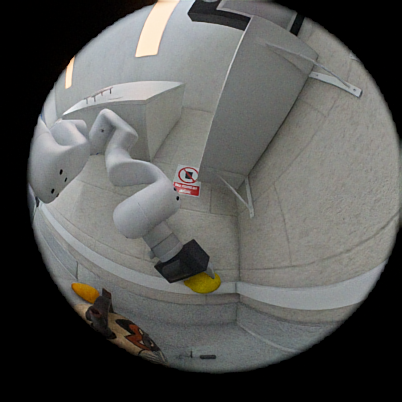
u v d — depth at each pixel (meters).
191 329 0.144
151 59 0.585
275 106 0.246
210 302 0.256
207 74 0.815
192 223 0.424
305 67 0.126
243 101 0.248
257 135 0.328
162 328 0.115
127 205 0.156
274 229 0.260
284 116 0.265
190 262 0.213
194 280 0.227
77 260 0.137
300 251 0.163
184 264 0.212
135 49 0.405
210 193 0.530
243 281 0.306
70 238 0.156
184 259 0.214
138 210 0.160
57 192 0.053
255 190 0.396
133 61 0.530
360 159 0.073
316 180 0.168
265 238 0.283
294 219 0.206
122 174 0.225
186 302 0.238
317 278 0.098
